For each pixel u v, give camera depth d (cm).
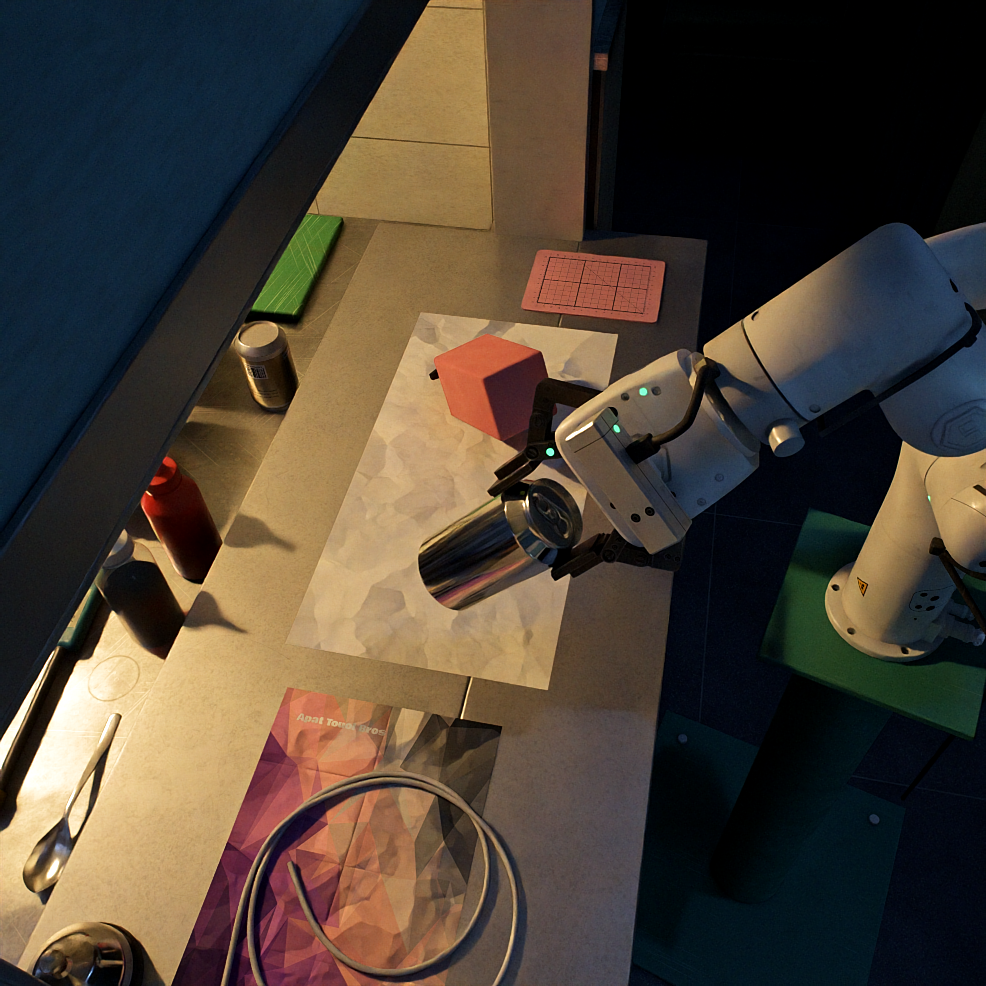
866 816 171.2
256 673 89.2
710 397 55.9
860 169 309.4
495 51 113.0
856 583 94.7
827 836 169.1
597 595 93.4
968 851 167.8
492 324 120.7
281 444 108.4
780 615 99.6
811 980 154.2
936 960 156.6
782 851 141.1
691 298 122.5
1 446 20.2
